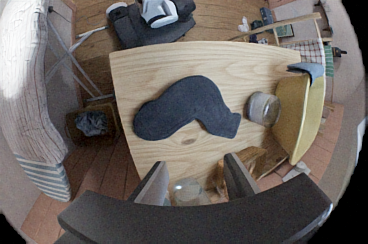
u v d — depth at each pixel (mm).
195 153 310
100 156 686
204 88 259
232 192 52
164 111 258
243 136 329
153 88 266
